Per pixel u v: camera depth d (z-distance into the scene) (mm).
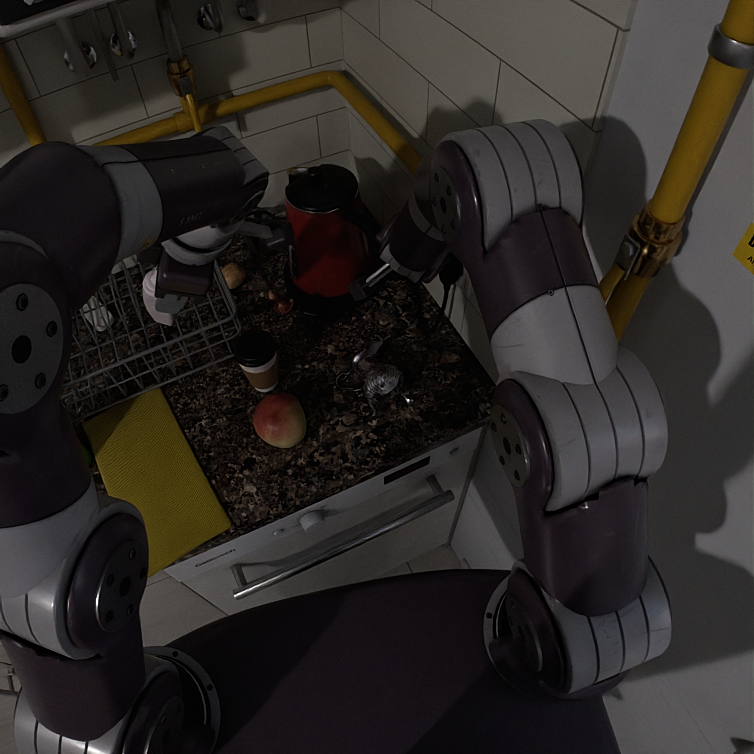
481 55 599
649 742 868
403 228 539
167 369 972
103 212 252
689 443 546
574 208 343
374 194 1107
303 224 891
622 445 316
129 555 303
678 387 533
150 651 495
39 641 269
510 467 358
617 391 319
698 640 640
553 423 312
